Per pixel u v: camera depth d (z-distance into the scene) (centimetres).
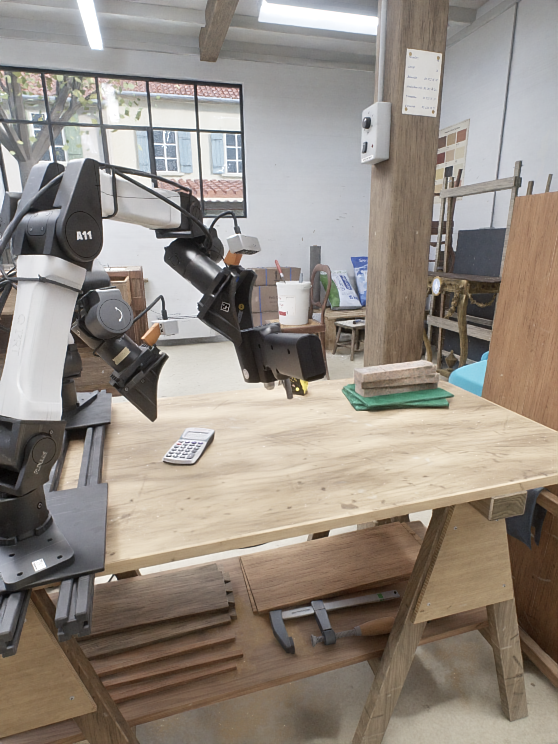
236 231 73.1
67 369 90.2
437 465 77.9
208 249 76.5
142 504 67.6
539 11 323.9
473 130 398.4
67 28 394.5
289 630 96.2
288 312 345.5
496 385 128.4
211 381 362.0
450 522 79.0
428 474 74.9
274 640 93.9
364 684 112.0
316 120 473.8
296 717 104.5
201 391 337.8
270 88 453.0
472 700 107.7
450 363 334.4
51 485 67.9
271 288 461.2
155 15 367.0
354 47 451.9
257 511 65.4
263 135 463.3
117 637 94.0
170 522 63.1
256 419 99.6
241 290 81.1
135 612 99.0
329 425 95.7
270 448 85.4
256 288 456.6
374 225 133.3
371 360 143.3
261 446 86.3
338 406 106.7
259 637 94.7
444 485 71.5
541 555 115.5
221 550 59.4
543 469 75.9
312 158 483.3
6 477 53.4
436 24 113.2
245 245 71.8
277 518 63.6
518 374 120.5
